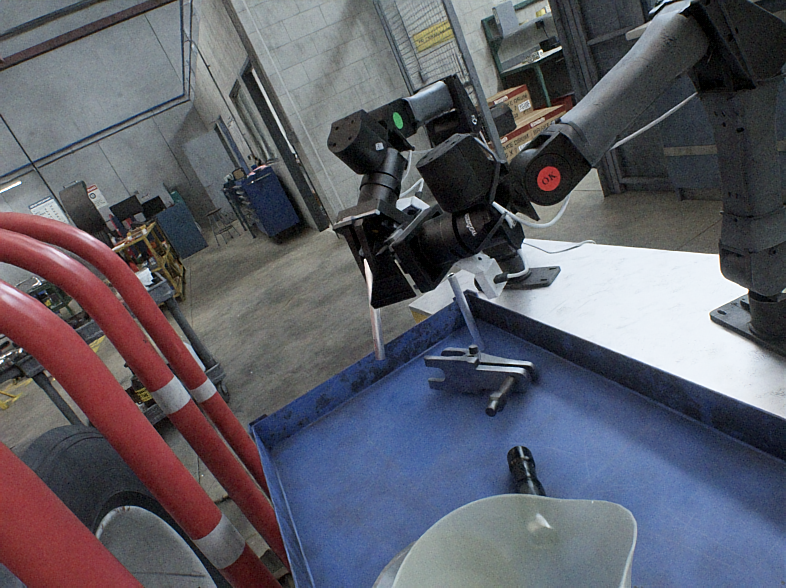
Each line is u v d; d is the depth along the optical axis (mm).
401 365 919
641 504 485
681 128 2687
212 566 1280
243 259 7240
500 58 5732
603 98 517
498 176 519
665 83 517
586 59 3120
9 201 12168
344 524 630
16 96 11790
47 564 378
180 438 2971
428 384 832
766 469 461
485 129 4826
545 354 769
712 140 2566
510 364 735
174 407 994
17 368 2575
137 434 685
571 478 548
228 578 785
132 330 945
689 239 2542
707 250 2381
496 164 514
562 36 3140
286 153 6252
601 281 990
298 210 7304
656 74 511
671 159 2846
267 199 6882
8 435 4494
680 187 2891
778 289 618
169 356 1271
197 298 6224
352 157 690
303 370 3094
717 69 534
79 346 646
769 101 533
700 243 2463
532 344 806
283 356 3424
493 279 595
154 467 699
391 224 710
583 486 532
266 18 4734
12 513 363
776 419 443
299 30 4867
